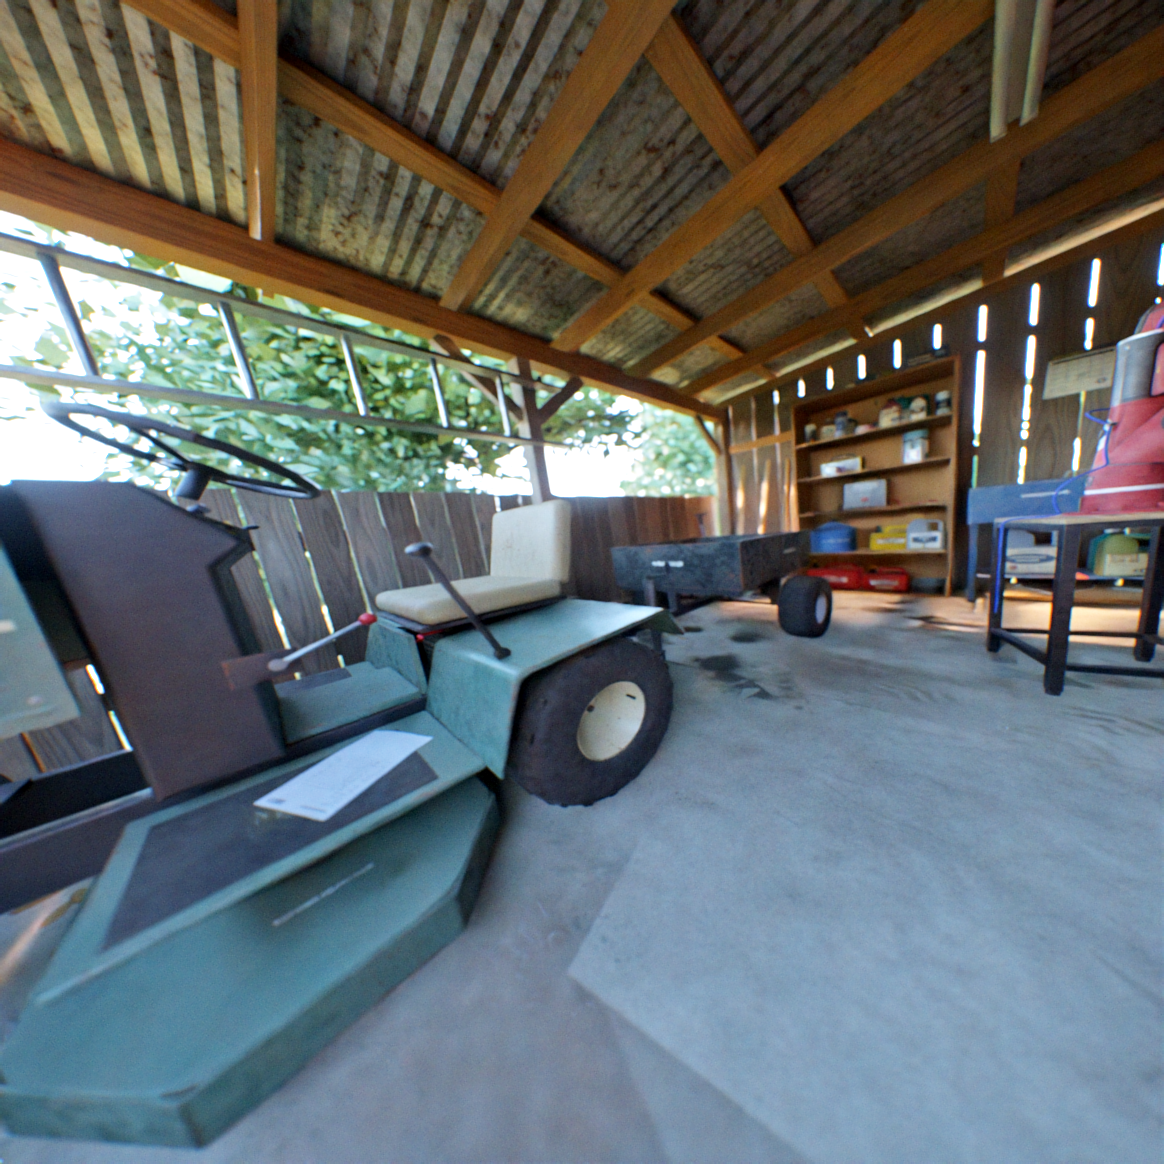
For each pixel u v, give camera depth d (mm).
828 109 1039
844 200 1426
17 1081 347
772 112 1092
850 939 489
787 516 2931
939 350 2024
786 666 1411
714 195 1294
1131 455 946
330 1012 402
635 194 1286
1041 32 811
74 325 860
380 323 1418
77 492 453
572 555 2277
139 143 958
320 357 2304
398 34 834
